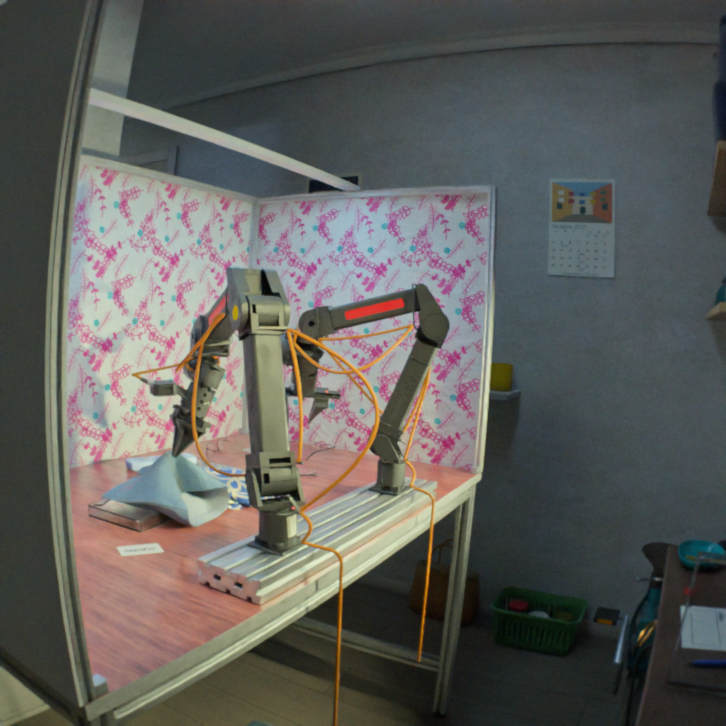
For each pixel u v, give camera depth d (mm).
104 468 1442
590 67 2143
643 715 573
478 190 1622
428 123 2501
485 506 2443
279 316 985
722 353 1967
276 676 1904
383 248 1783
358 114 2664
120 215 1494
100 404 1491
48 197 478
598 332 2201
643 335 2116
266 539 921
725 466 1966
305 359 1288
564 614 2200
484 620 2395
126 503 1085
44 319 482
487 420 2430
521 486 2366
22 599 539
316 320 1273
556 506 2297
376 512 1153
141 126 3396
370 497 1250
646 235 2091
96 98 948
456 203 1673
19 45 519
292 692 1812
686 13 1785
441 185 2487
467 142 2421
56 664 519
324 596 970
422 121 2514
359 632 2272
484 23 2190
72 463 1414
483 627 2332
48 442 491
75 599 517
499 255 2380
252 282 1029
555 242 2261
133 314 1573
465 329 1677
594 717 1643
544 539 2322
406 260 1751
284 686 1845
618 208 2137
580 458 2247
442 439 1720
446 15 2153
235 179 3025
